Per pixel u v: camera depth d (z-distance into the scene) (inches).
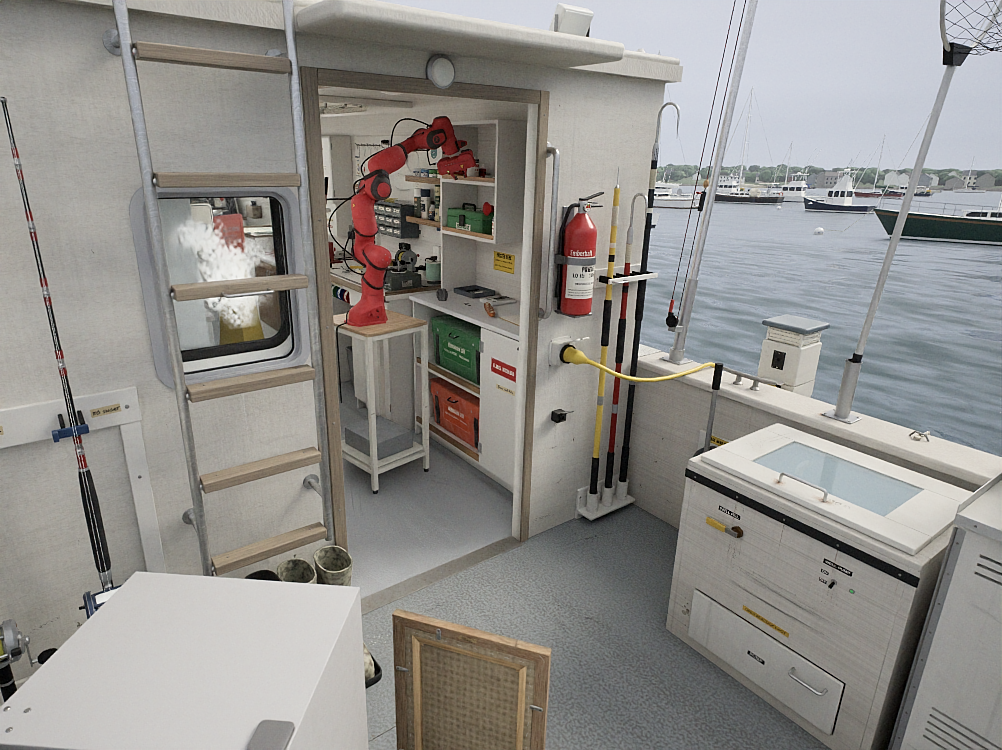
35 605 69.59
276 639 45.55
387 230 174.96
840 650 73.31
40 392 64.28
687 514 87.71
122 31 55.71
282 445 81.76
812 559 73.96
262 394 78.23
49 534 68.42
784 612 78.27
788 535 75.86
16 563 67.34
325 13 61.51
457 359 142.21
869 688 71.40
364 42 73.00
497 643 58.92
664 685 84.99
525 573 106.70
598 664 88.15
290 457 76.91
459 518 122.20
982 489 63.94
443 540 115.20
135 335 67.96
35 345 62.93
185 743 37.63
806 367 122.46
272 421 80.01
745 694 83.97
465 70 82.58
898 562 66.32
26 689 41.17
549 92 90.90
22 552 67.38
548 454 113.49
